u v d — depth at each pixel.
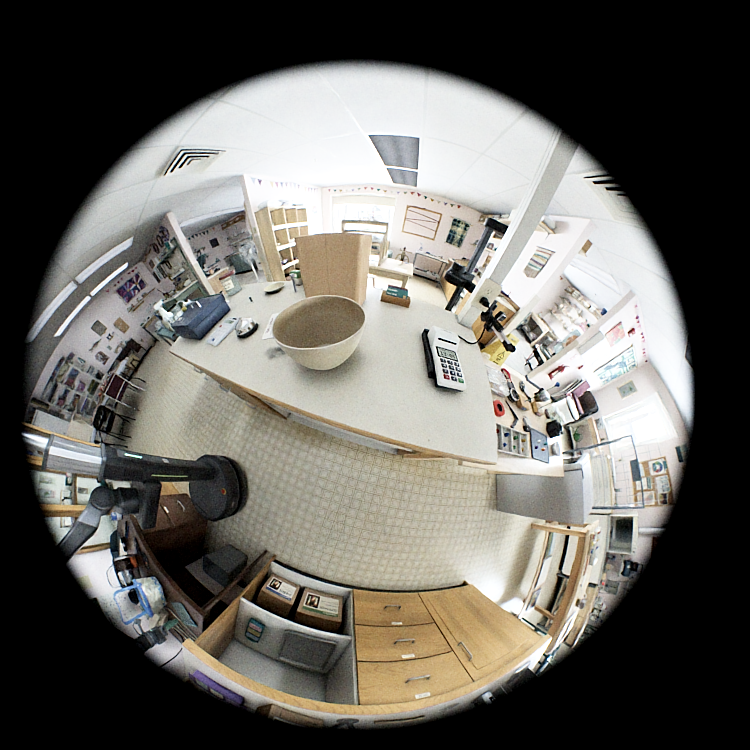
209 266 2.246
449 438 0.256
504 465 0.359
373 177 0.857
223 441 0.987
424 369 0.332
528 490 0.539
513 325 1.162
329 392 0.289
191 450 0.878
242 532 0.650
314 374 0.307
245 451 0.980
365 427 0.261
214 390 1.214
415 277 3.053
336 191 1.403
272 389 0.285
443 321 0.453
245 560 0.501
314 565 0.611
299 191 1.057
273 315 0.413
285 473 0.944
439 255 2.370
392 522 0.816
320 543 0.713
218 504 0.563
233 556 0.458
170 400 1.080
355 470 0.998
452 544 0.683
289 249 1.743
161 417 0.947
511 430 0.403
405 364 0.335
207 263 2.287
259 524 0.718
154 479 0.217
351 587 0.512
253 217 0.897
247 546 0.596
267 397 0.277
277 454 1.004
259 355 0.328
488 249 1.170
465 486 0.928
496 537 0.631
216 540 0.539
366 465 1.019
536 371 1.387
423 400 0.293
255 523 0.716
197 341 0.365
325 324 0.318
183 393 1.153
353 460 1.032
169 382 1.206
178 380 1.235
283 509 0.811
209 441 0.961
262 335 0.365
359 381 0.305
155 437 0.807
